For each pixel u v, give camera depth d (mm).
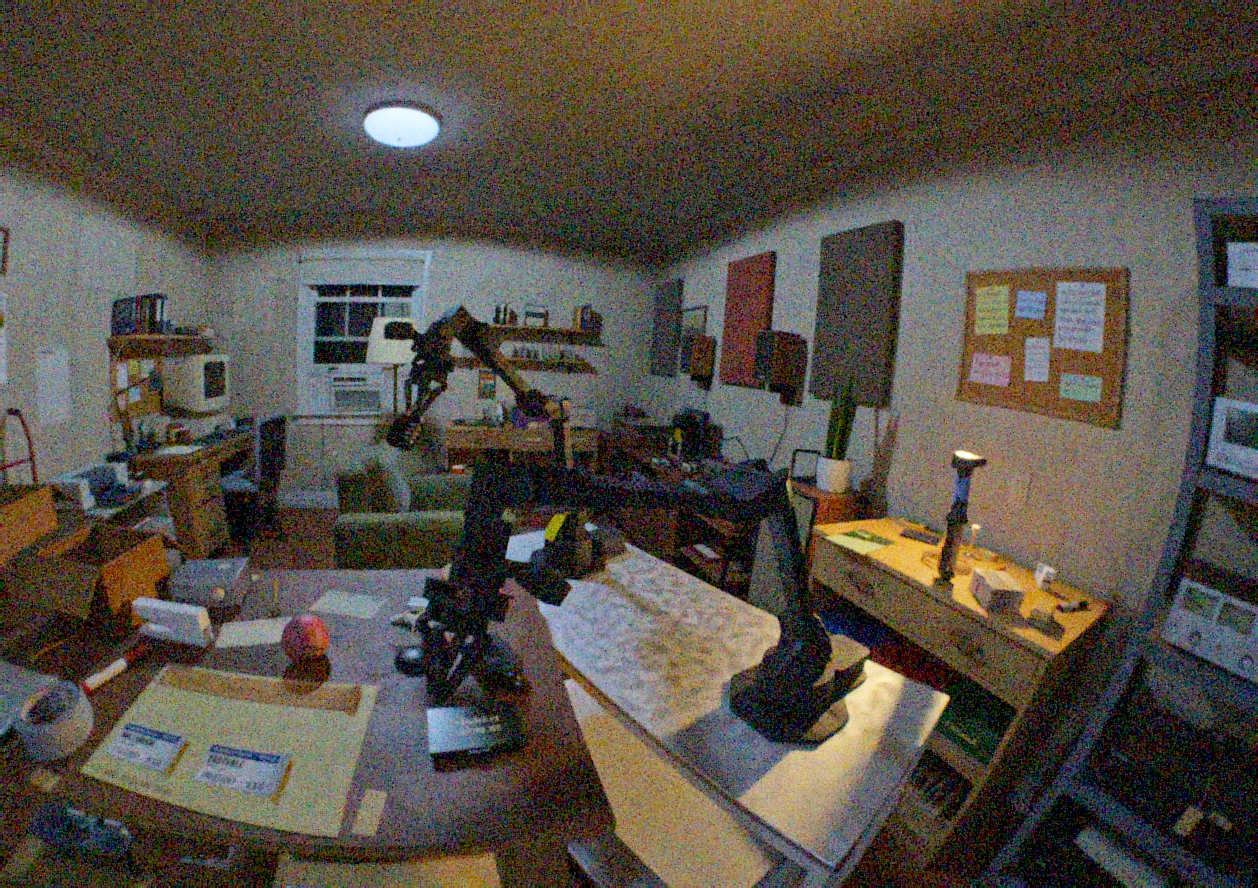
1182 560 662
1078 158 842
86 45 456
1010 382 1232
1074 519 1025
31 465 970
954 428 1470
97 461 1607
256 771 345
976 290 1322
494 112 1691
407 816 356
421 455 3696
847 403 1774
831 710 668
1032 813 666
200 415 2411
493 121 1777
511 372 946
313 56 1052
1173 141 520
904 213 1589
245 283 2870
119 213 1467
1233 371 521
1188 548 656
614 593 1070
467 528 423
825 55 1107
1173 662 456
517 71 1373
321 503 3466
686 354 3136
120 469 1549
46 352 1113
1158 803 392
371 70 1235
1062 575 1048
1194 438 461
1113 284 840
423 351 772
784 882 820
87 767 226
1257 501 330
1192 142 467
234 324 2911
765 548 2000
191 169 1629
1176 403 700
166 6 507
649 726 645
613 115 1728
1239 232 349
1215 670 373
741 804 500
